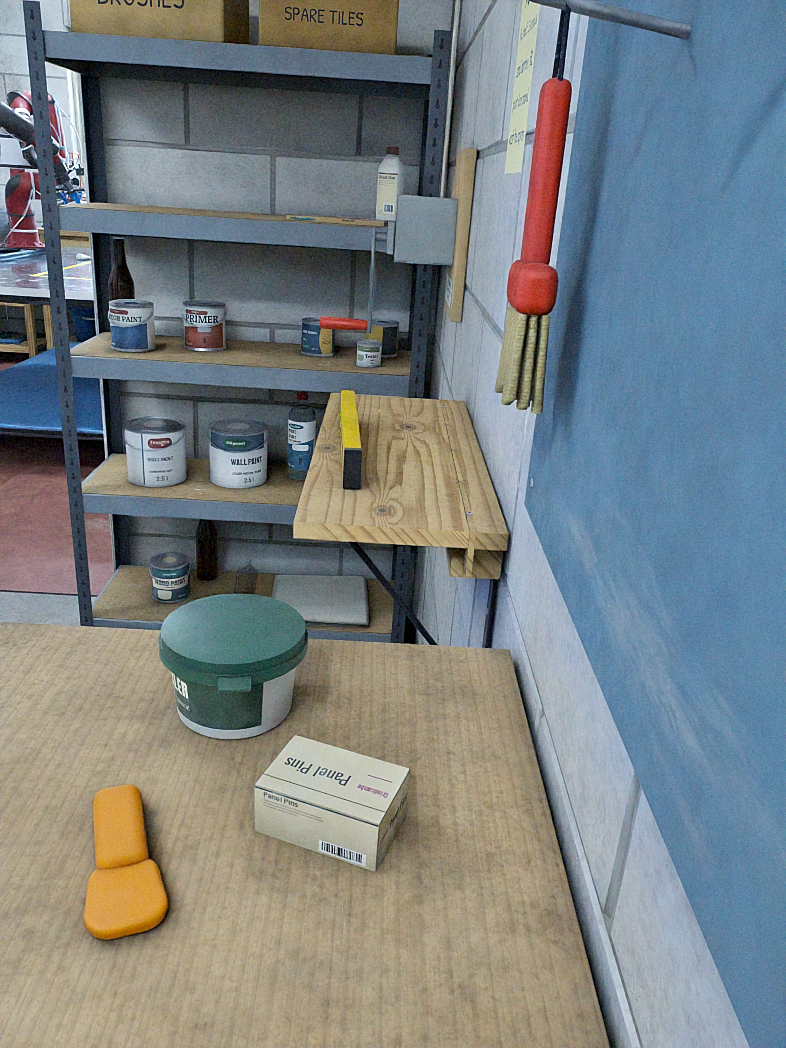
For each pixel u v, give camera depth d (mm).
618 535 442
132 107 2141
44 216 1886
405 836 568
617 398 459
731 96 327
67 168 3987
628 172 463
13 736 640
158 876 507
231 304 2331
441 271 2229
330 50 1771
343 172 2200
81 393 4140
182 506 2161
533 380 572
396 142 2172
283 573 2654
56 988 447
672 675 354
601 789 501
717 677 309
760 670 276
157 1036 426
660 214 404
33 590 2690
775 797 261
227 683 606
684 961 364
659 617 373
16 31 5294
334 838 538
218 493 2212
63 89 5420
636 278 437
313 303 2330
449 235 1557
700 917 311
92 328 5618
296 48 1760
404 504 934
